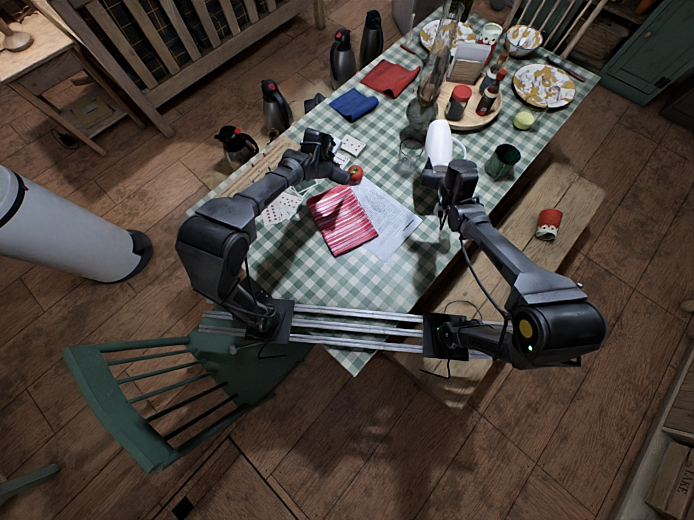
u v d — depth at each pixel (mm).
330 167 664
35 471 1196
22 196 1026
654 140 1913
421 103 830
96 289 1564
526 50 1058
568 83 1038
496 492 1242
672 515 1060
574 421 1336
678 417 1231
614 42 1937
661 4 1633
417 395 1377
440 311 1070
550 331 305
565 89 1038
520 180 1804
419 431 1324
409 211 879
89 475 1267
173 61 1668
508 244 423
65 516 1216
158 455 573
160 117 1795
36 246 1118
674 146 1895
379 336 750
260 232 856
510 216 1209
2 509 1225
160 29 1621
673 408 1273
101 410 577
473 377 990
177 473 1269
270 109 1182
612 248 1641
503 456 1289
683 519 1035
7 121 1985
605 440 1309
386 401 1368
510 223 1198
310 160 542
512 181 917
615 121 1971
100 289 1564
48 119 1990
